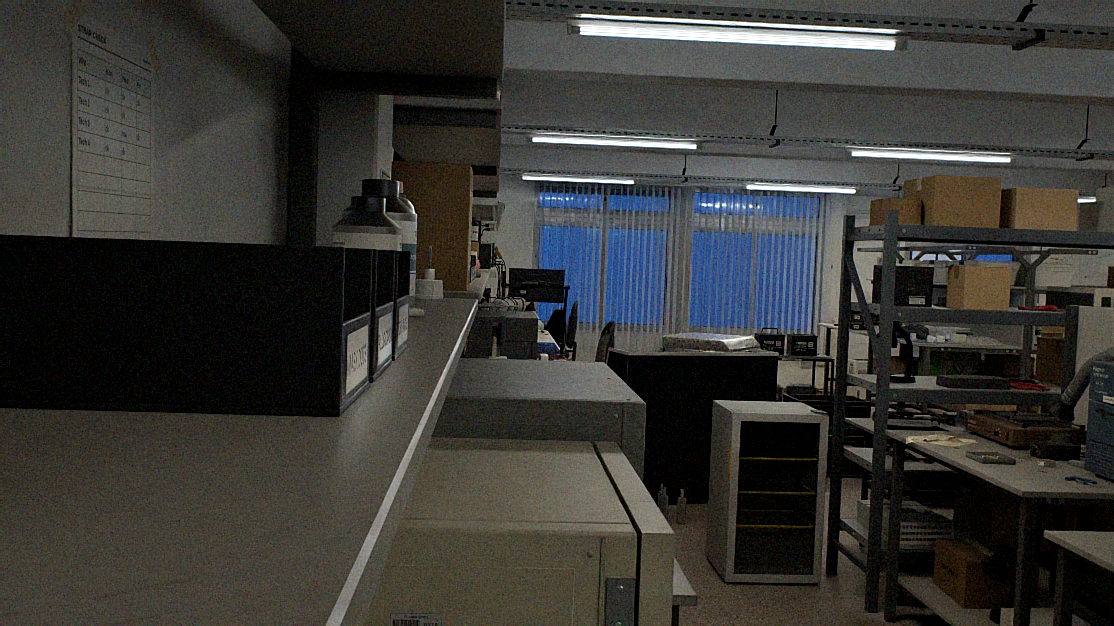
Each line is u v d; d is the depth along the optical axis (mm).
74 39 874
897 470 4652
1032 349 8621
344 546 260
